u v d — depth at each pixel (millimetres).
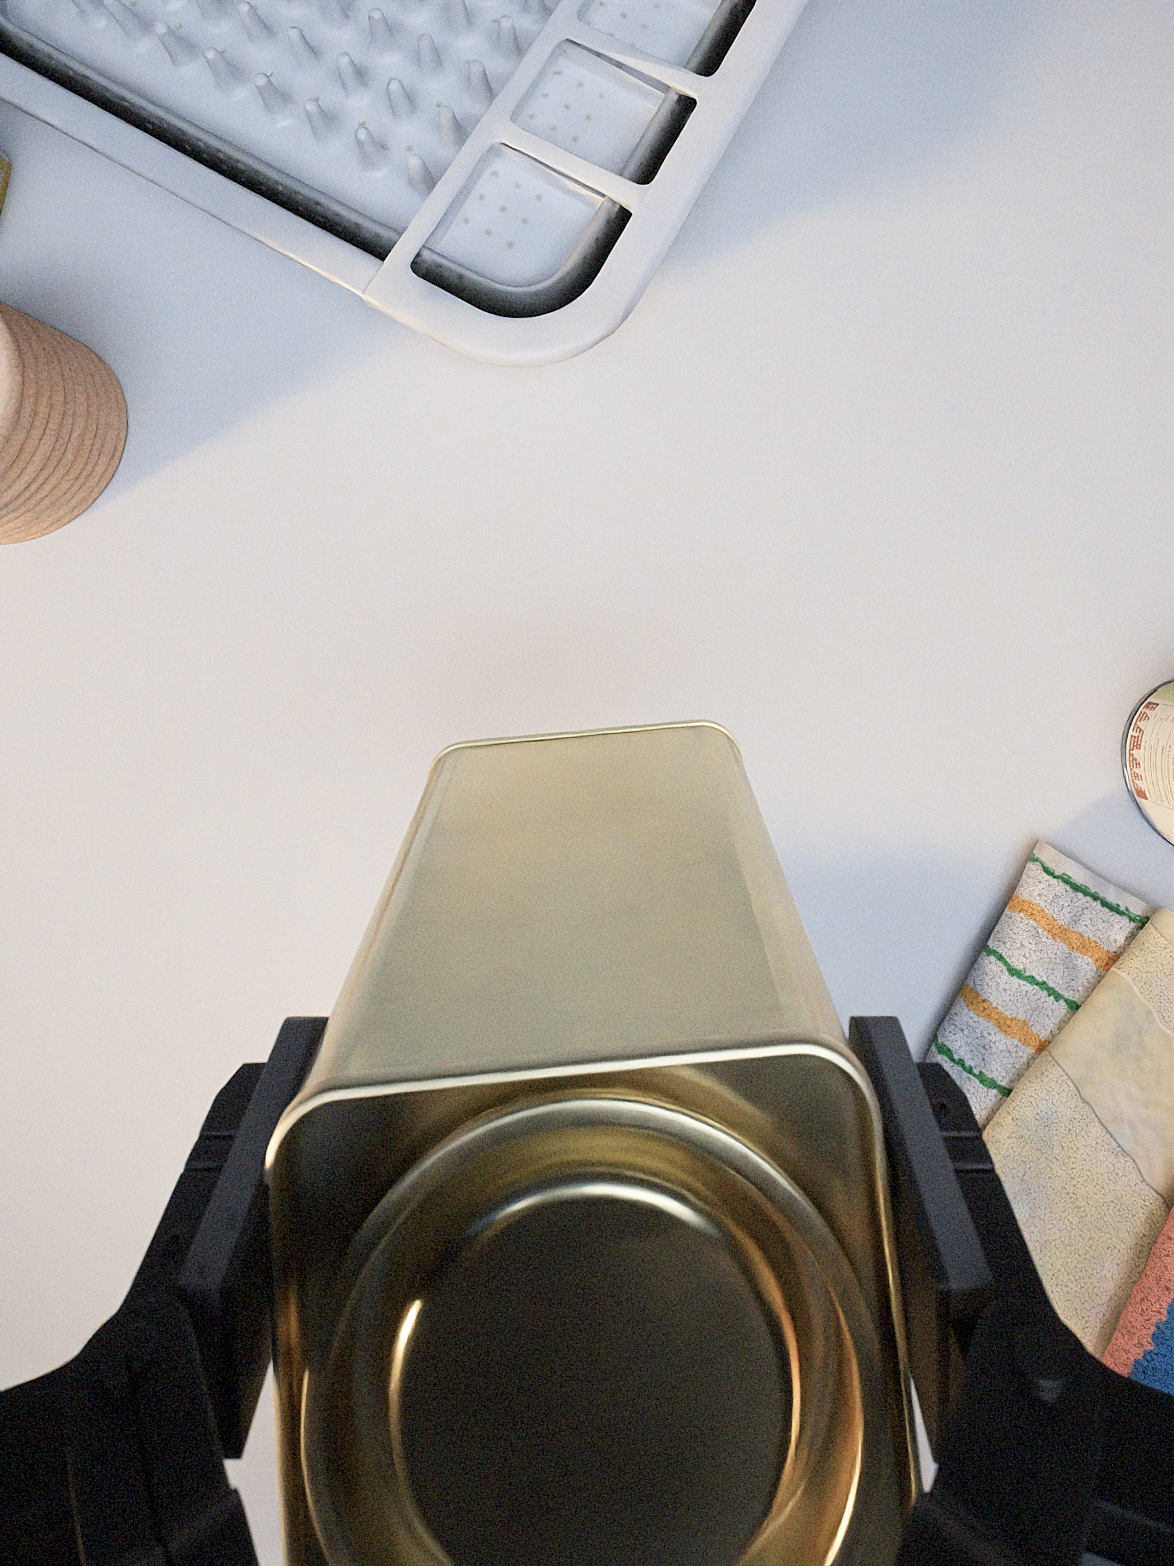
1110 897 399
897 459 460
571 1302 118
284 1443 117
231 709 414
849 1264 118
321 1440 116
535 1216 119
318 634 424
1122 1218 364
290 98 446
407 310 388
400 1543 122
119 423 434
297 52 433
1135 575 452
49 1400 102
